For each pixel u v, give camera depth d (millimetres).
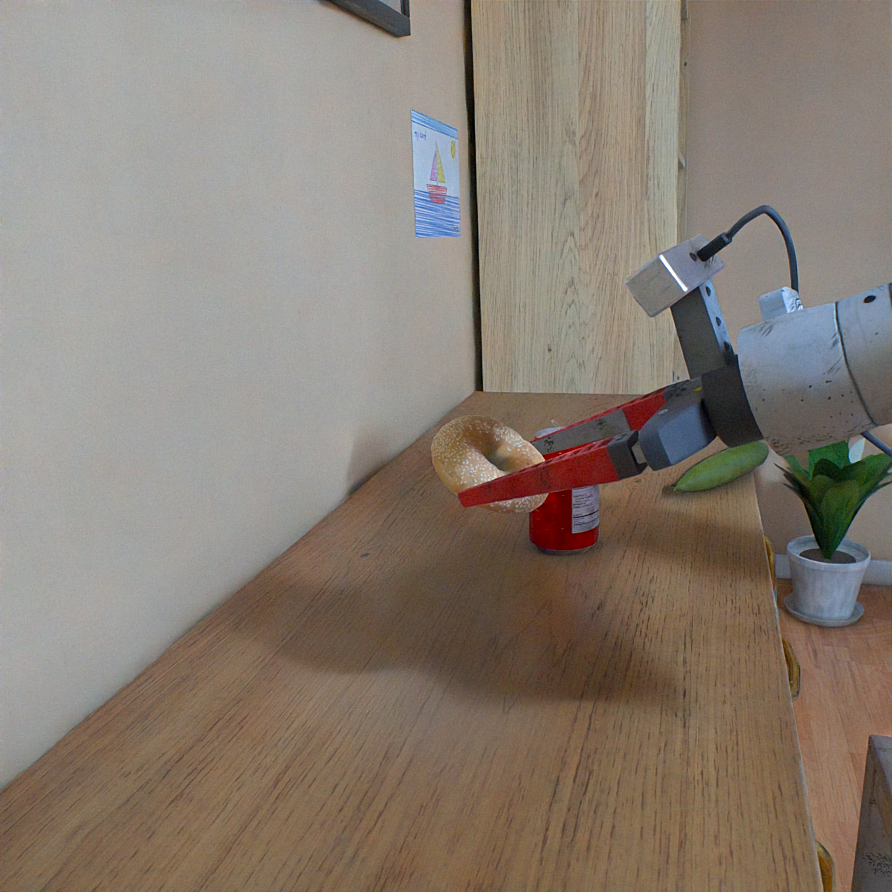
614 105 1432
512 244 1538
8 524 530
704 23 2183
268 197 836
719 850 435
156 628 683
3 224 517
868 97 2127
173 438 698
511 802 478
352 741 540
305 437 935
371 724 557
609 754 516
